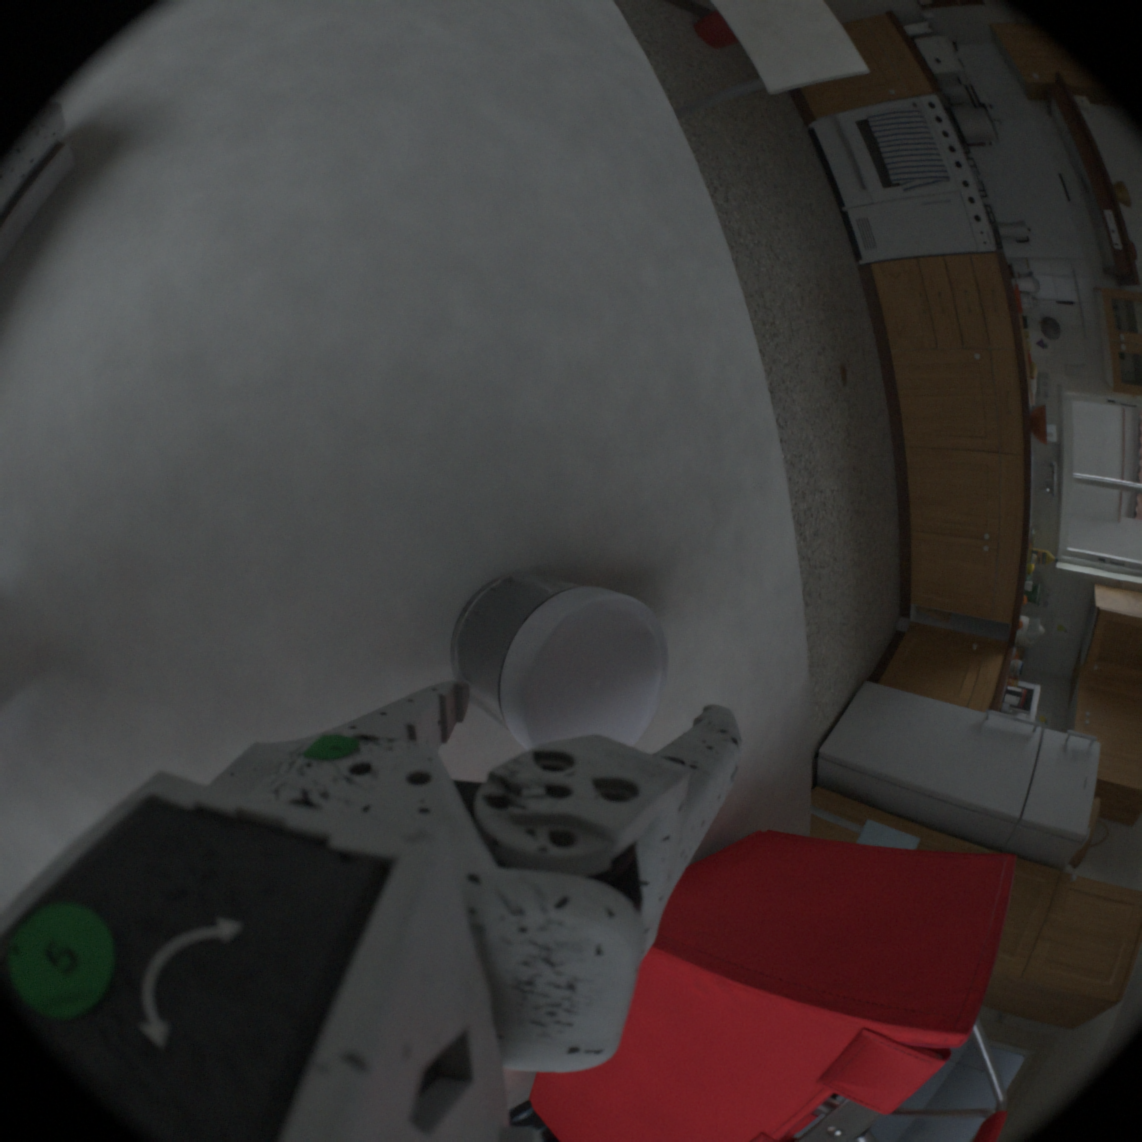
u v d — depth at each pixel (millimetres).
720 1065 137
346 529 142
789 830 403
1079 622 2145
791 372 1651
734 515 261
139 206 71
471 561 171
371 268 129
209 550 115
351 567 145
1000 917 130
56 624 82
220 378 108
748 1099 119
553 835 50
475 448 165
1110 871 1071
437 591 165
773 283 1531
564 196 166
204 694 118
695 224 214
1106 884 843
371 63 98
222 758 122
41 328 61
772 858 276
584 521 199
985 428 1901
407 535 155
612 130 172
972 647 2410
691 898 233
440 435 156
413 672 163
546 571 191
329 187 111
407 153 123
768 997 135
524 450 177
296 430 127
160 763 108
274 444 123
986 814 1504
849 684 2462
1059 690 2291
